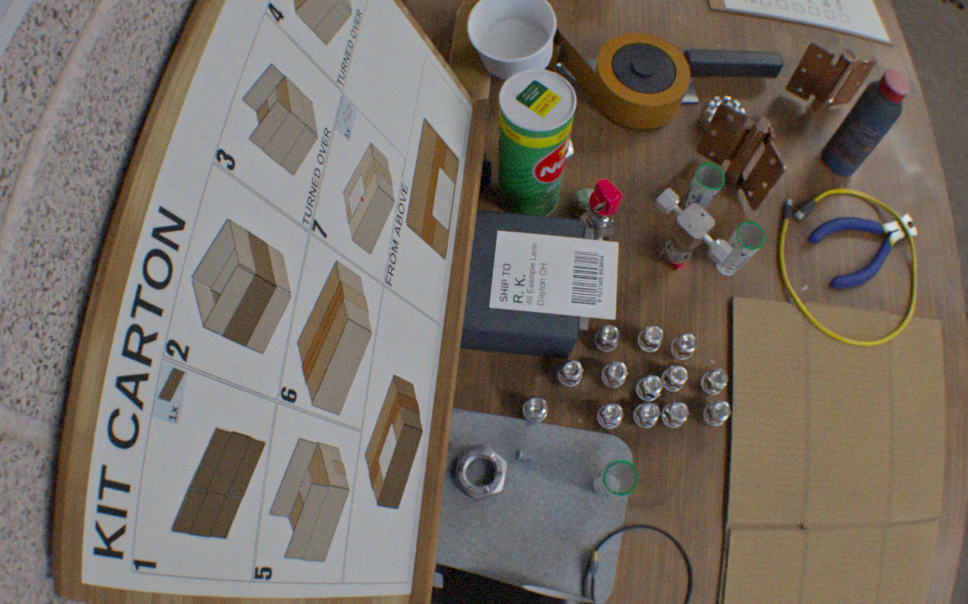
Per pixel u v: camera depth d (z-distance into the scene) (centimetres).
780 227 72.8
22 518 21.8
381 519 45.4
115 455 25.9
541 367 68.2
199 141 31.2
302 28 38.6
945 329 68.5
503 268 63.5
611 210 64.5
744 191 73.0
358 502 43.0
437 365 53.9
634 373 67.8
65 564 22.3
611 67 73.5
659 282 70.9
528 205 69.8
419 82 52.4
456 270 56.4
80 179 25.8
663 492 63.9
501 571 61.5
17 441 22.1
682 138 76.6
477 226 65.0
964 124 184.2
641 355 68.4
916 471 62.6
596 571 60.0
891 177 75.0
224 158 32.9
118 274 26.7
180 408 29.8
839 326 68.2
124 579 25.2
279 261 36.9
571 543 62.2
